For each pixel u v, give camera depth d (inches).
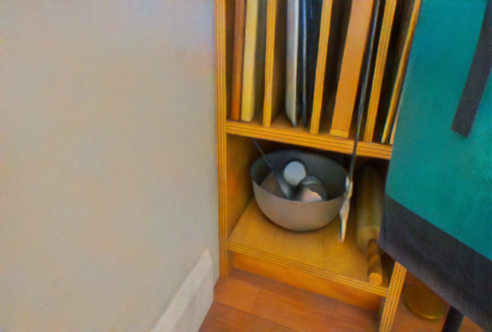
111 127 11.58
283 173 29.31
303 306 23.27
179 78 15.72
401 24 17.92
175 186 16.77
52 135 9.28
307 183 27.67
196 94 17.70
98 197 11.41
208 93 19.20
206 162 20.28
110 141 11.63
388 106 17.25
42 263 9.53
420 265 14.34
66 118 9.67
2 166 8.02
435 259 13.59
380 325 21.24
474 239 11.96
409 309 22.94
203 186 20.32
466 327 21.89
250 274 26.00
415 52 12.97
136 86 12.63
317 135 18.51
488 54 10.41
